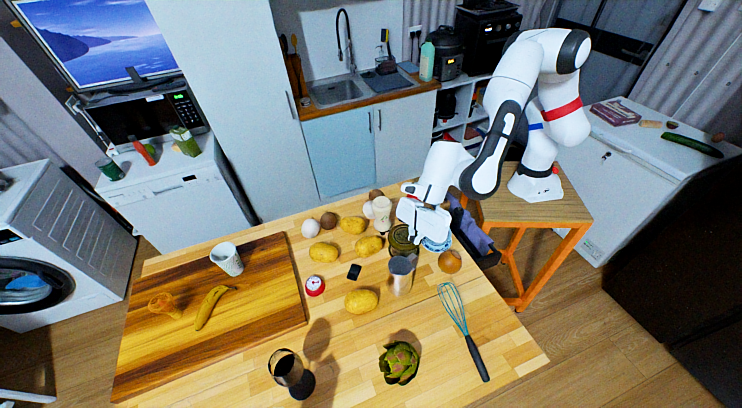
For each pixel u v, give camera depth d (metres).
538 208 1.184
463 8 2.051
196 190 1.699
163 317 0.883
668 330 1.490
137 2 1.428
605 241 1.804
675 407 1.406
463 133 2.603
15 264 1.468
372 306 0.859
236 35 1.410
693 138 1.516
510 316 0.857
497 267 1.991
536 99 1.059
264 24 1.422
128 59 1.554
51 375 1.663
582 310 1.756
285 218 1.184
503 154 0.708
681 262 1.346
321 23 1.934
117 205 1.579
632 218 1.612
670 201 1.512
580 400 1.446
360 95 2.027
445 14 2.208
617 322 1.696
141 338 0.842
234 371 0.794
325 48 2.047
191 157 1.637
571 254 2.031
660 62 1.705
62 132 1.661
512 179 1.254
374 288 0.945
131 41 1.512
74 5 1.359
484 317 0.859
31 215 1.492
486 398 1.473
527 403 1.449
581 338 1.646
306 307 0.912
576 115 0.925
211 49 1.411
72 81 1.525
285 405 0.732
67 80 1.511
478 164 0.709
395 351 0.718
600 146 1.659
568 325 1.699
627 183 1.582
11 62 1.399
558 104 0.919
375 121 2.037
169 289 0.950
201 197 1.742
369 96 1.920
